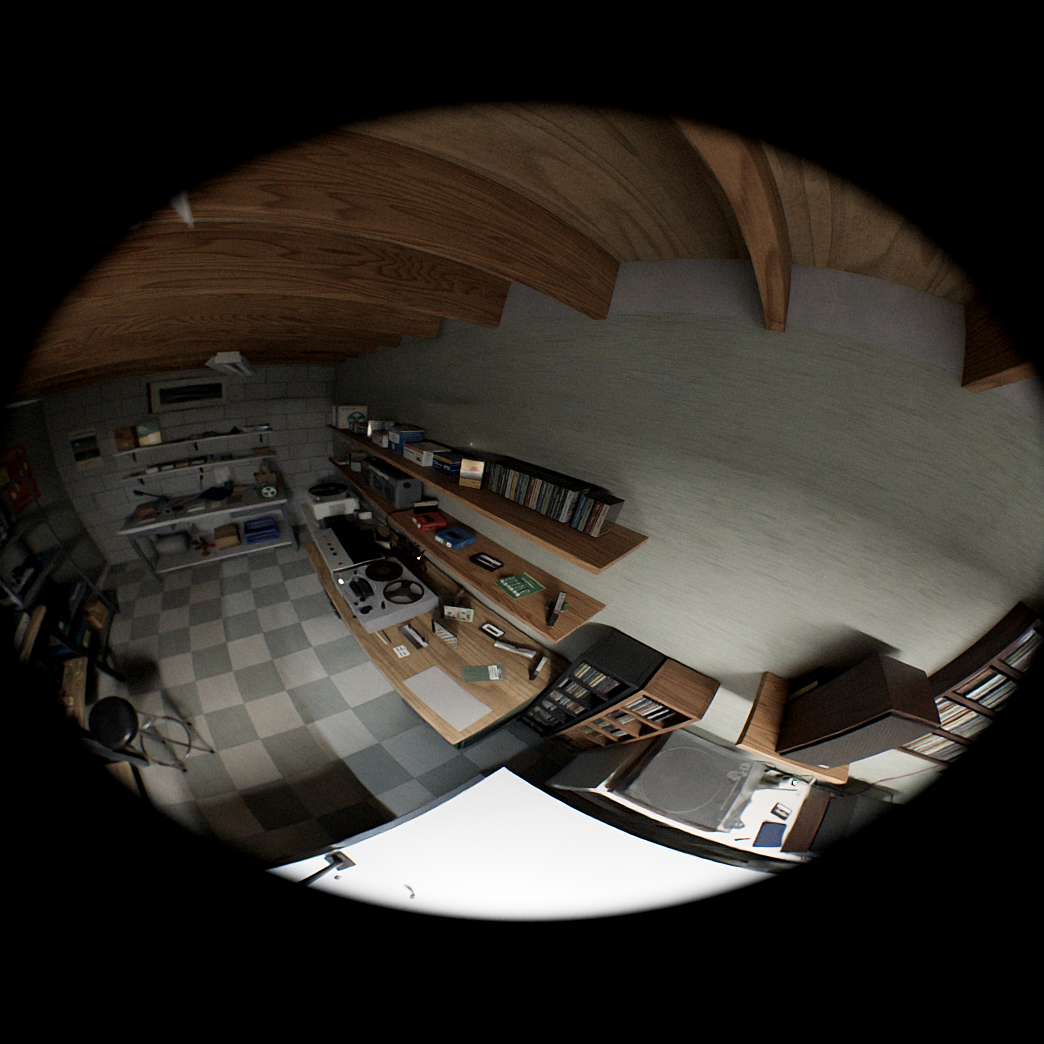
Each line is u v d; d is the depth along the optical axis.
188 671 0.825
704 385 0.485
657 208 0.197
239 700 0.836
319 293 0.396
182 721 0.470
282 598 1.759
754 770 0.429
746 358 0.404
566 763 0.942
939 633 0.186
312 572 2.151
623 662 0.675
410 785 0.689
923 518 0.242
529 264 0.343
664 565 0.668
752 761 0.456
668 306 0.451
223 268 0.196
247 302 0.446
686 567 0.629
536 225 0.279
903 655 0.244
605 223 0.284
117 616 0.802
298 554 2.336
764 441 0.444
